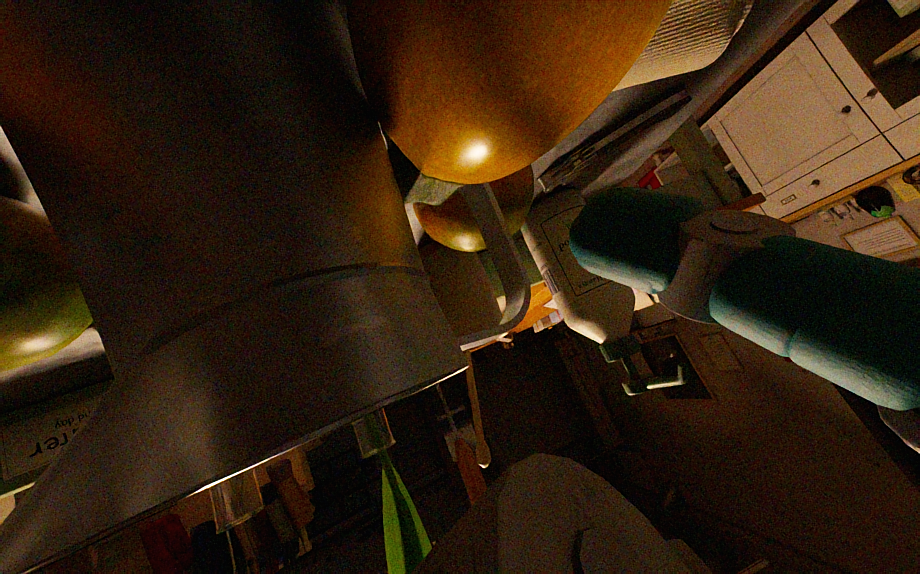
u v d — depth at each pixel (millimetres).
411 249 111
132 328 87
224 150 85
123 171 84
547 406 6391
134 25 87
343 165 98
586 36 84
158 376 83
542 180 336
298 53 101
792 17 1901
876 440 2594
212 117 86
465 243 231
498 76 88
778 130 1995
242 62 91
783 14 277
